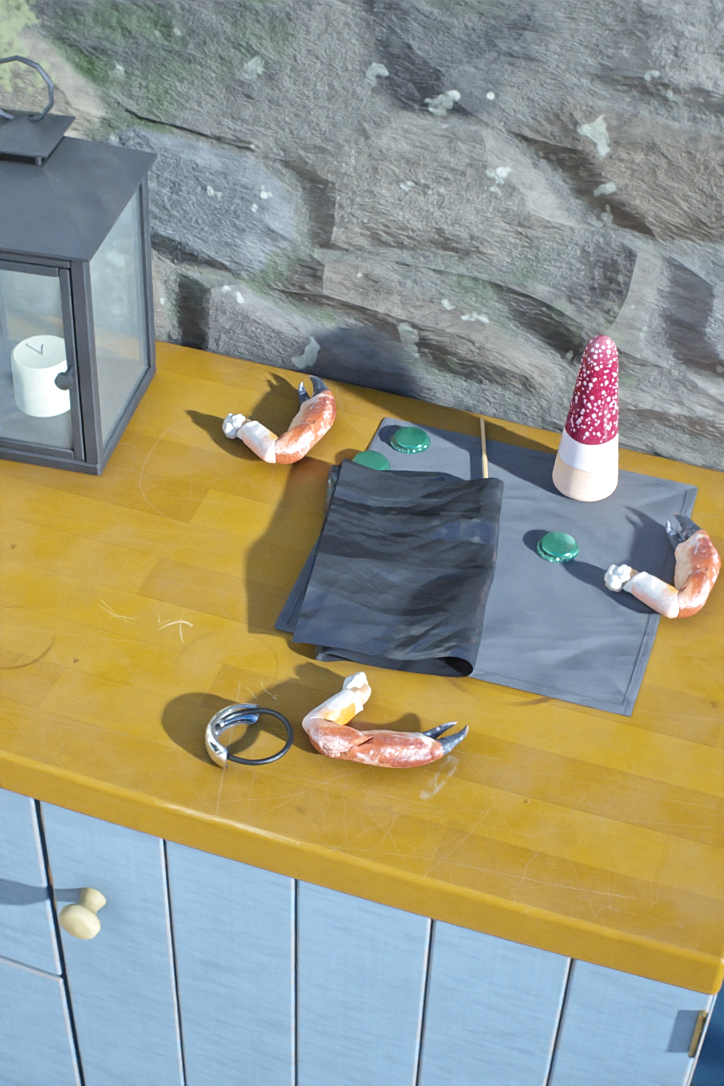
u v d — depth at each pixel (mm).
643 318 1390
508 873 1145
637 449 1469
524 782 1201
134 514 1389
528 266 1395
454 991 1247
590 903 1128
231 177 1435
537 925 1130
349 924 1238
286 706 1247
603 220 1348
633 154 1304
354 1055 1342
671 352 1400
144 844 1259
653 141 1292
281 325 1512
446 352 1473
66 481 1416
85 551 1357
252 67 1365
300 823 1171
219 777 1198
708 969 1104
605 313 1399
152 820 1195
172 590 1328
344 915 1233
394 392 1516
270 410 1487
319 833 1165
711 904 1128
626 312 1391
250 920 1274
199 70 1381
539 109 1307
